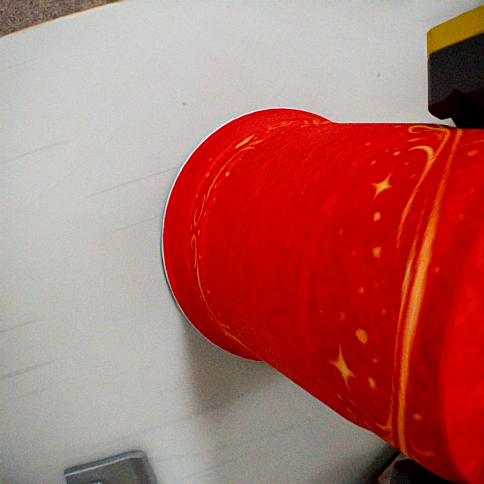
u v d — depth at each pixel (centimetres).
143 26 13.8
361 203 6.8
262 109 15.0
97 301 14.4
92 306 14.4
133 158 14.2
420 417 5.4
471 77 6.8
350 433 17.7
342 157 8.1
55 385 14.2
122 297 14.6
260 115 14.7
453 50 7.1
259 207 9.6
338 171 7.8
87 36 13.3
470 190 5.3
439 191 5.6
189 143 14.7
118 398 14.9
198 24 14.3
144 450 15.3
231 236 10.6
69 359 14.3
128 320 14.7
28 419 14.1
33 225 13.6
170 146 14.5
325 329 7.0
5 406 13.8
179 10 14.1
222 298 11.5
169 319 15.1
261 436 16.6
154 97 14.2
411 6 16.5
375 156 7.4
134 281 14.7
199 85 14.5
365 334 6.0
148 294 14.8
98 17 13.4
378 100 16.4
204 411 15.8
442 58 7.4
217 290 11.7
